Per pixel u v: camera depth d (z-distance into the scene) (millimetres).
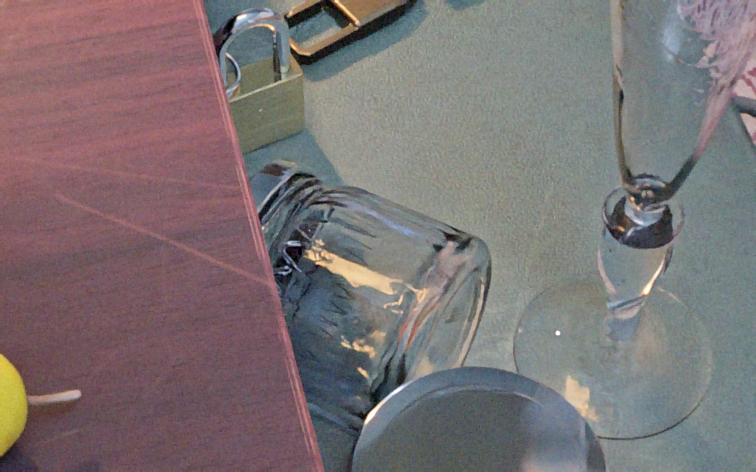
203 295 467
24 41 521
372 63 750
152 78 513
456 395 555
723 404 654
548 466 540
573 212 705
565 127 732
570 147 726
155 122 503
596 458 543
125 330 460
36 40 521
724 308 681
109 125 502
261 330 461
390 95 740
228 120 504
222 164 494
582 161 722
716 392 657
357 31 751
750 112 813
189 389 450
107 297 467
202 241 478
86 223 481
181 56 518
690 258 695
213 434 442
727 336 673
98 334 460
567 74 750
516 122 733
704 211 711
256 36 759
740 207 713
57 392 449
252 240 478
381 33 761
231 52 753
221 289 468
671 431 646
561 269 688
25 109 505
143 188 489
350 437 641
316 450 441
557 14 772
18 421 423
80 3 530
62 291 468
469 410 552
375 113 734
